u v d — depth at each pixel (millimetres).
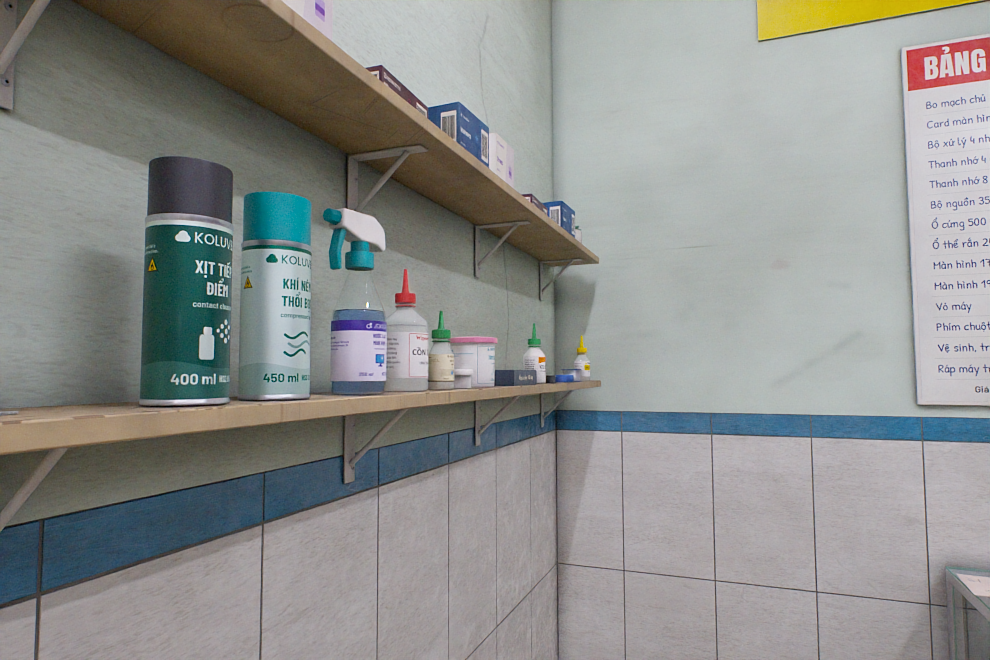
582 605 1833
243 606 695
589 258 1736
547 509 1789
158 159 488
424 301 1117
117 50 570
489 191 1087
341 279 884
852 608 1585
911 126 1585
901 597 1548
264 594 726
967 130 1542
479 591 1315
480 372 1047
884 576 1564
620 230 1855
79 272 532
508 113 1564
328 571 839
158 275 480
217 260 498
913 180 1577
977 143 1532
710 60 1788
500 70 1518
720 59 1779
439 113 973
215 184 500
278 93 703
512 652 1491
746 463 1694
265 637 726
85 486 532
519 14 1666
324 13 680
